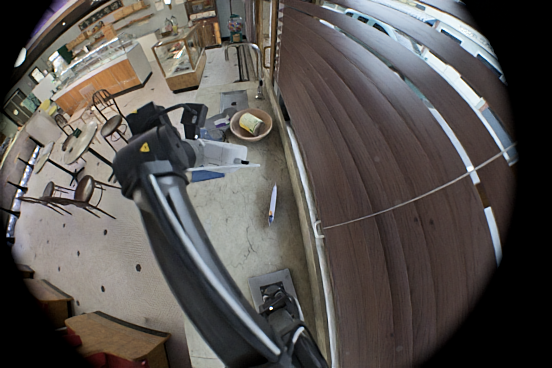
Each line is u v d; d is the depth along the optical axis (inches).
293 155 22.75
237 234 20.45
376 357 4.58
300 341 3.40
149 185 3.92
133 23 99.05
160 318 34.44
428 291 3.63
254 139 25.34
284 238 20.06
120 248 46.60
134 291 38.43
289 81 23.57
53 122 77.36
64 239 43.23
